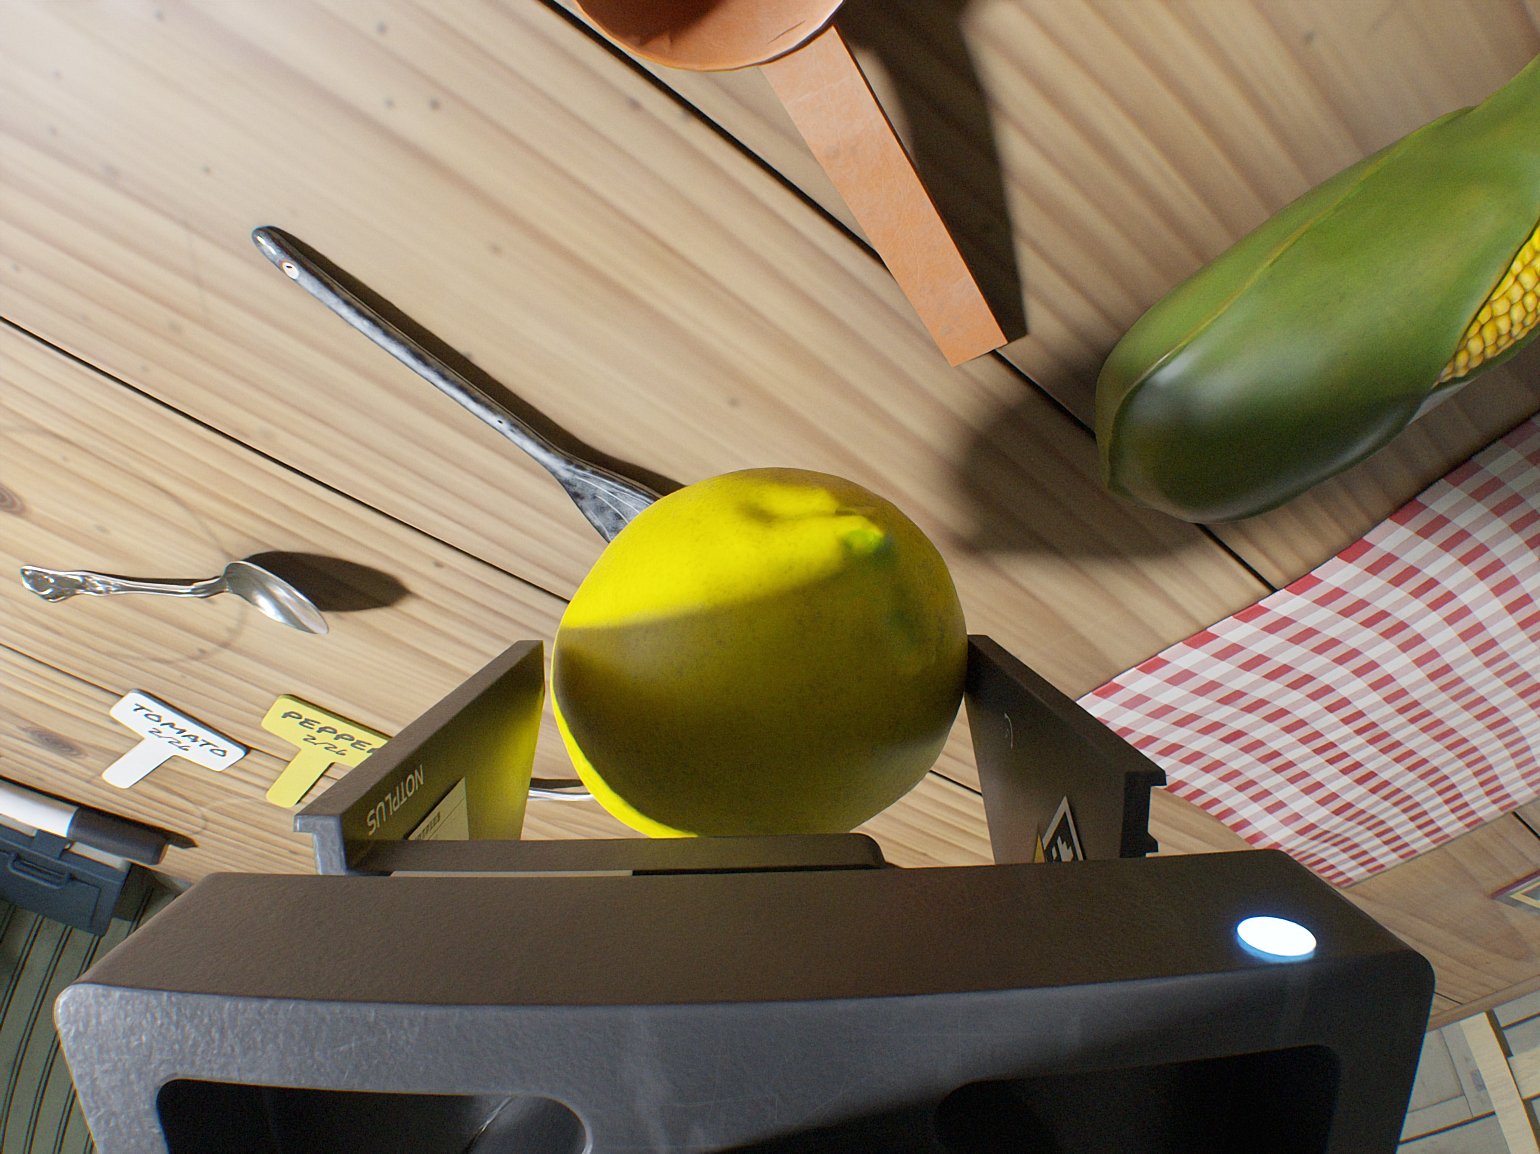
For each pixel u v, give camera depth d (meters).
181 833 0.429
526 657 0.145
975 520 0.281
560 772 0.385
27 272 0.207
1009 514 0.280
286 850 0.440
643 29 0.154
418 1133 0.068
